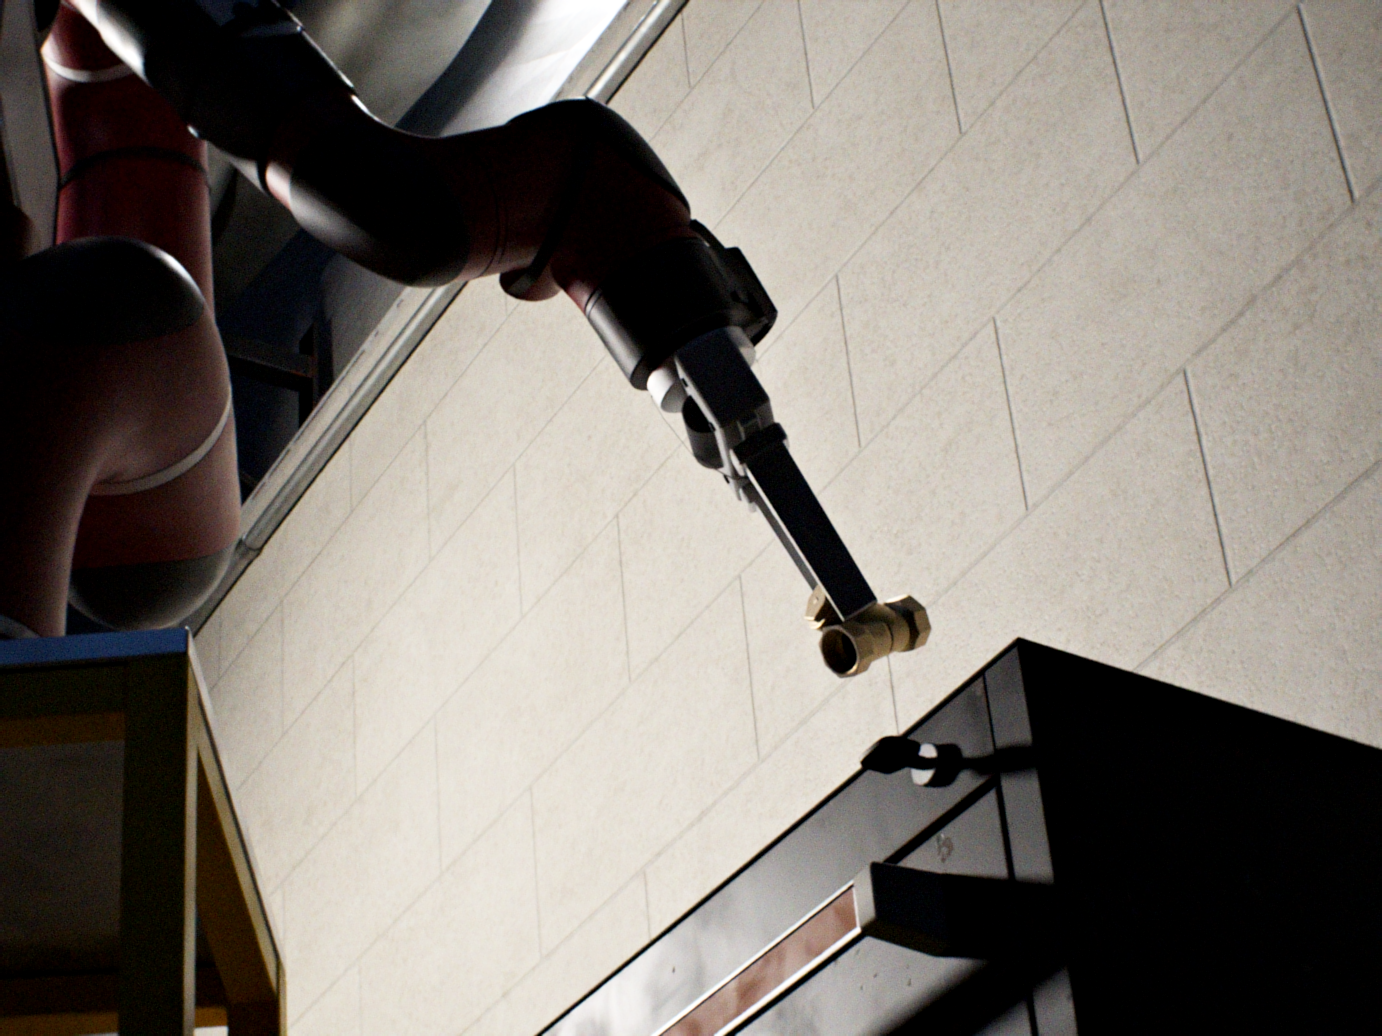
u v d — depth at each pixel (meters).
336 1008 3.371
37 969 1.607
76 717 1.361
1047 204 2.503
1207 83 2.341
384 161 1.726
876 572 2.594
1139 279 2.358
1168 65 2.395
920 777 1.421
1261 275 2.220
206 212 2.001
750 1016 1.423
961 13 2.707
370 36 3.830
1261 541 2.142
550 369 3.294
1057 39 2.553
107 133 2.012
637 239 1.773
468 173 1.735
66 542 1.592
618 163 1.791
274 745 3.741
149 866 1.311
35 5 1.891
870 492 2.637
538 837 3.033
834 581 1.707
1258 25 2.300
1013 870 1.352
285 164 1.759
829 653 1.728
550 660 3.111
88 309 1.623
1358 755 1.489
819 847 1.488
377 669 3.509
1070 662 1.404
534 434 3.288
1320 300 2.150
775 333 2.863
